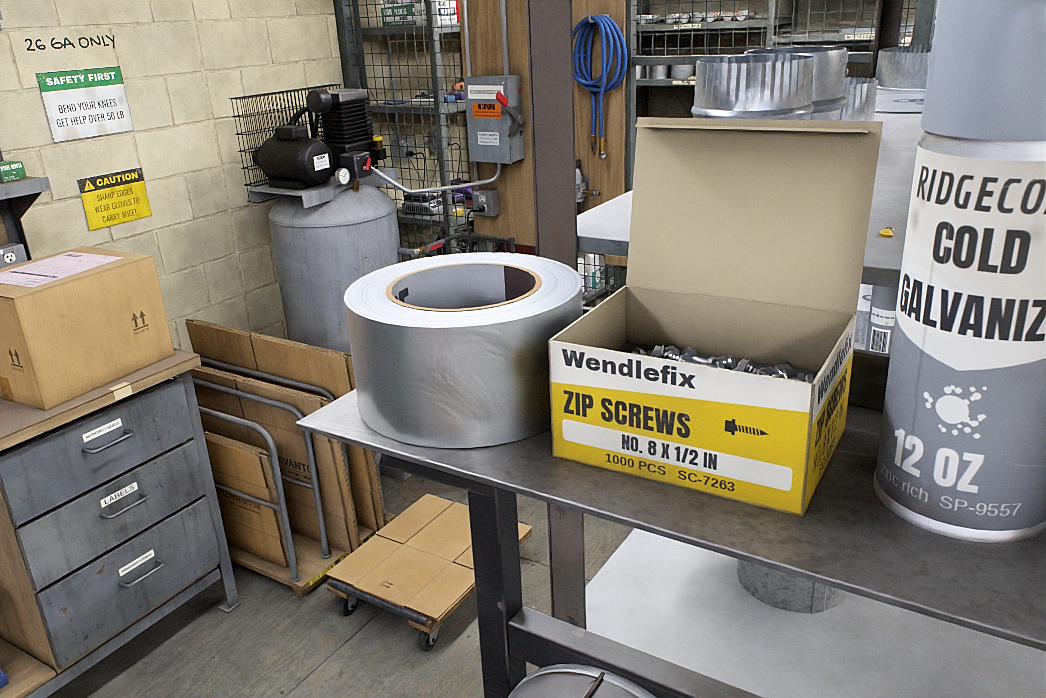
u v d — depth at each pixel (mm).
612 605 784
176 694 2486
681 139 416
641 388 362
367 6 3969
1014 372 298
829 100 827
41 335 2155
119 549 2423
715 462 356
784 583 759
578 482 377
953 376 308
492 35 3397
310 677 2519
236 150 3476
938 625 742
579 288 430
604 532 3124
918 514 335
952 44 282
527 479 381
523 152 3496
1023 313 290
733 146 404
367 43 4006
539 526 3179
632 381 363
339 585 2691
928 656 708
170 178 3246
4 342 2173
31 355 2141
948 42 284
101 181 3009
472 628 2679
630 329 451
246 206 3568
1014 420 305
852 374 428
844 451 392
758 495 351
